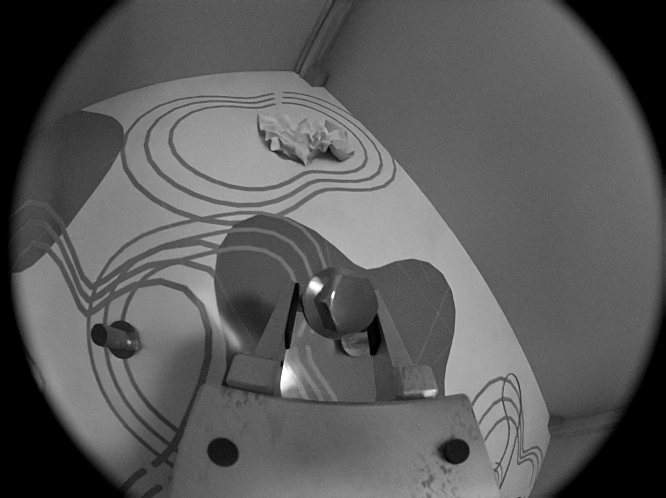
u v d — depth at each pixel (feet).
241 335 0.603
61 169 0.427
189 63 0.869
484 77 0.813
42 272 0.304
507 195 1.025
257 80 1.199
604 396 0.697
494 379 0.992
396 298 0.923
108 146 0.583
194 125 0.834
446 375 0.861
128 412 0.331
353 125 1.399
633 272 0.532
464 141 1.068
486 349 1.059
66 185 0.434
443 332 0.962
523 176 0.917
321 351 0.690
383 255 0.994
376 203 1.129
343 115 1.410
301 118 1.186
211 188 0.757
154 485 0.243
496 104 0.847
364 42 1.118
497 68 0.740
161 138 0.728
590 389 0.817
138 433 0.315
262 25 0.931
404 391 0.184
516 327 1.252
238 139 0.914
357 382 0.690
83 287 0.396
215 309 0.599
